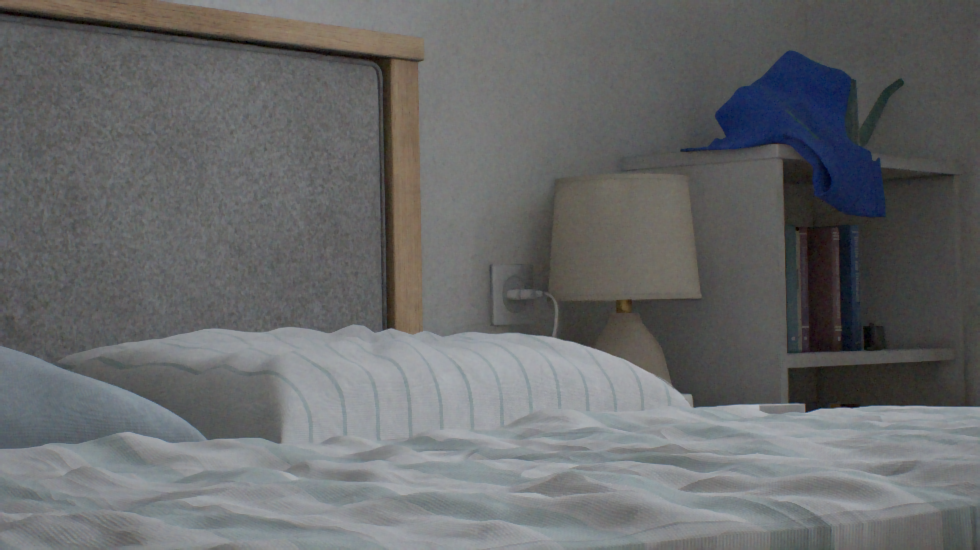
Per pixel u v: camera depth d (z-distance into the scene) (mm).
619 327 2703
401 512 893
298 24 2334
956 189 3110
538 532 821
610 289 2631
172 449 1270
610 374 2033
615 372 2041
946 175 3114
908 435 1327
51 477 1139
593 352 2047
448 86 2664
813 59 3323
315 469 1133
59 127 2082
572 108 2860
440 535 817
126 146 2144
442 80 2656
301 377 1695
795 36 3305
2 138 2026
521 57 2779
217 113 2247
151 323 2170
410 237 2473
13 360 1487
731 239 2780
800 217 3247
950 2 3156
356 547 773
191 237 2211
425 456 1255
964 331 3135
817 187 2801
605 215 2644
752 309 2756
